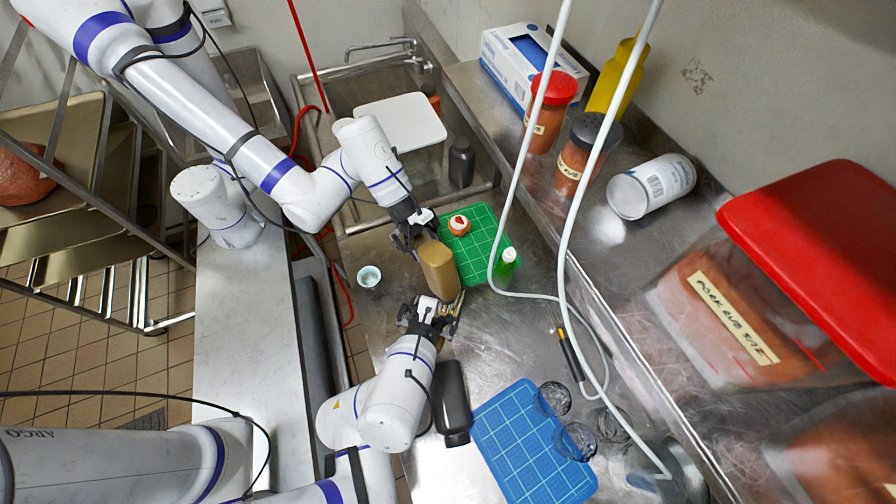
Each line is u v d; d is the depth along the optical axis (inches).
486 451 33.03
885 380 9.64
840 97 14.68
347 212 49.85
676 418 16.04
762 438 15.14
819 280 11.04
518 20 34.09
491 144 25.35
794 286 10.92
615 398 35.49
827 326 10.43
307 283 70.28
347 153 29.22
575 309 40.46
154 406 67.58
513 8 34.20
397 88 72.79
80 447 17.46
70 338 74.59
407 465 32.56
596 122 17.97
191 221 83.57
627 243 20.34
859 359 9.96
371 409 20.93
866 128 14.27
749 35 16.93
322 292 73.53
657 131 23.39
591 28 25.93
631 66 14.83
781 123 16.92
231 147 27.39
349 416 23.74
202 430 26.96
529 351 37.98
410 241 32.73
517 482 31.75
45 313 77.55
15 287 48.27
